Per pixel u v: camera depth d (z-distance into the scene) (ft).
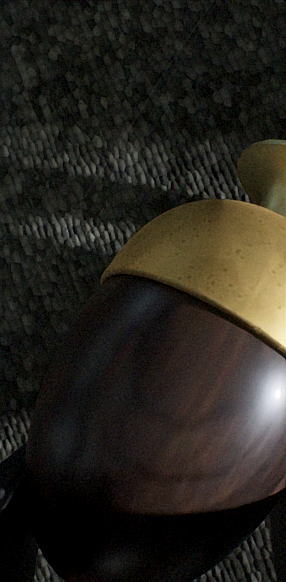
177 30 0.436
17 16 0.455
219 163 0.424
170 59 0.435
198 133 0.428
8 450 0.432
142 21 0.440
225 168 0.423
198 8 0.434
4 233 0.444
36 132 0.446
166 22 0.437
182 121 0.430
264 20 0.427
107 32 0.443
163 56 0.436
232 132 0.425
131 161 0.434
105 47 0.443
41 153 0.444
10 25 0.455
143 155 0.433
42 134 0.445
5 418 0.434
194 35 0.433
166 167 0.430
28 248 0.441
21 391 0.434
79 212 0.437
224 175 0.423
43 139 0.445
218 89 0.428
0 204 0.446
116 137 0.437
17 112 0.449
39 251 0.439
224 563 0.405
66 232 0.437
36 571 0.423
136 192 0.432
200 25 0.433
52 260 0.437
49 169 0.443
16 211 0.444
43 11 0.452
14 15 0.455
